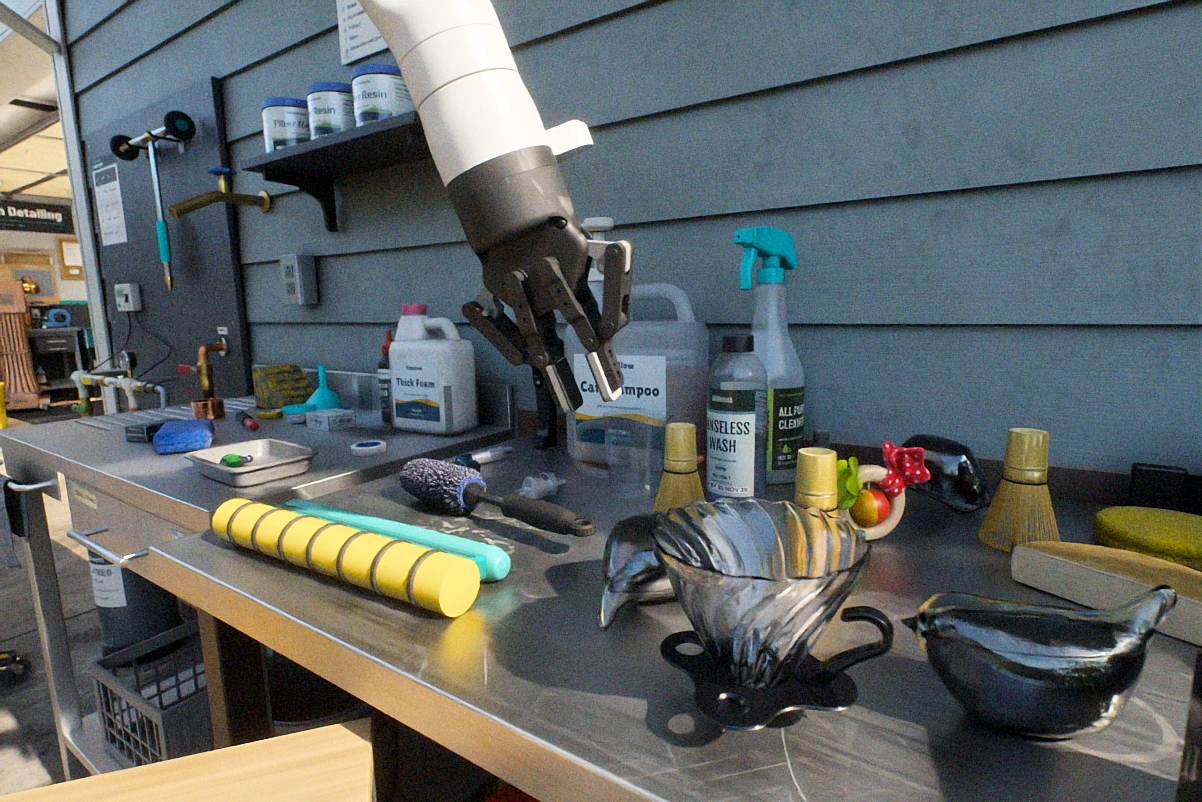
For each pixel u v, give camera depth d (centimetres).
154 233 178.5
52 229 754.4
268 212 148.4
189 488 77.5
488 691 35.7
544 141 38.6
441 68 35.8
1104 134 60.9
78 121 204.6
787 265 74.3
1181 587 40.3
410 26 35.6
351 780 38.0
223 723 62.0
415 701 37.2
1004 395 68.9
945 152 68.6
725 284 85.4
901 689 35.0
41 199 620.6
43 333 712.4
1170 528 51.5
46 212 748.7
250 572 52.4
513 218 37.3
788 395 71.6
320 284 140.2
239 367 161.4
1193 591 39.8
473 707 34.4
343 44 122.5
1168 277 59.8
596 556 54.2
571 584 48.9
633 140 90.8
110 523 90.6
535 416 108.2
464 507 64.1
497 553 49.0
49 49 197.8
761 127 80.0
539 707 34.1
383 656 39.5
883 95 71.7
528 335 41.9
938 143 68.9
